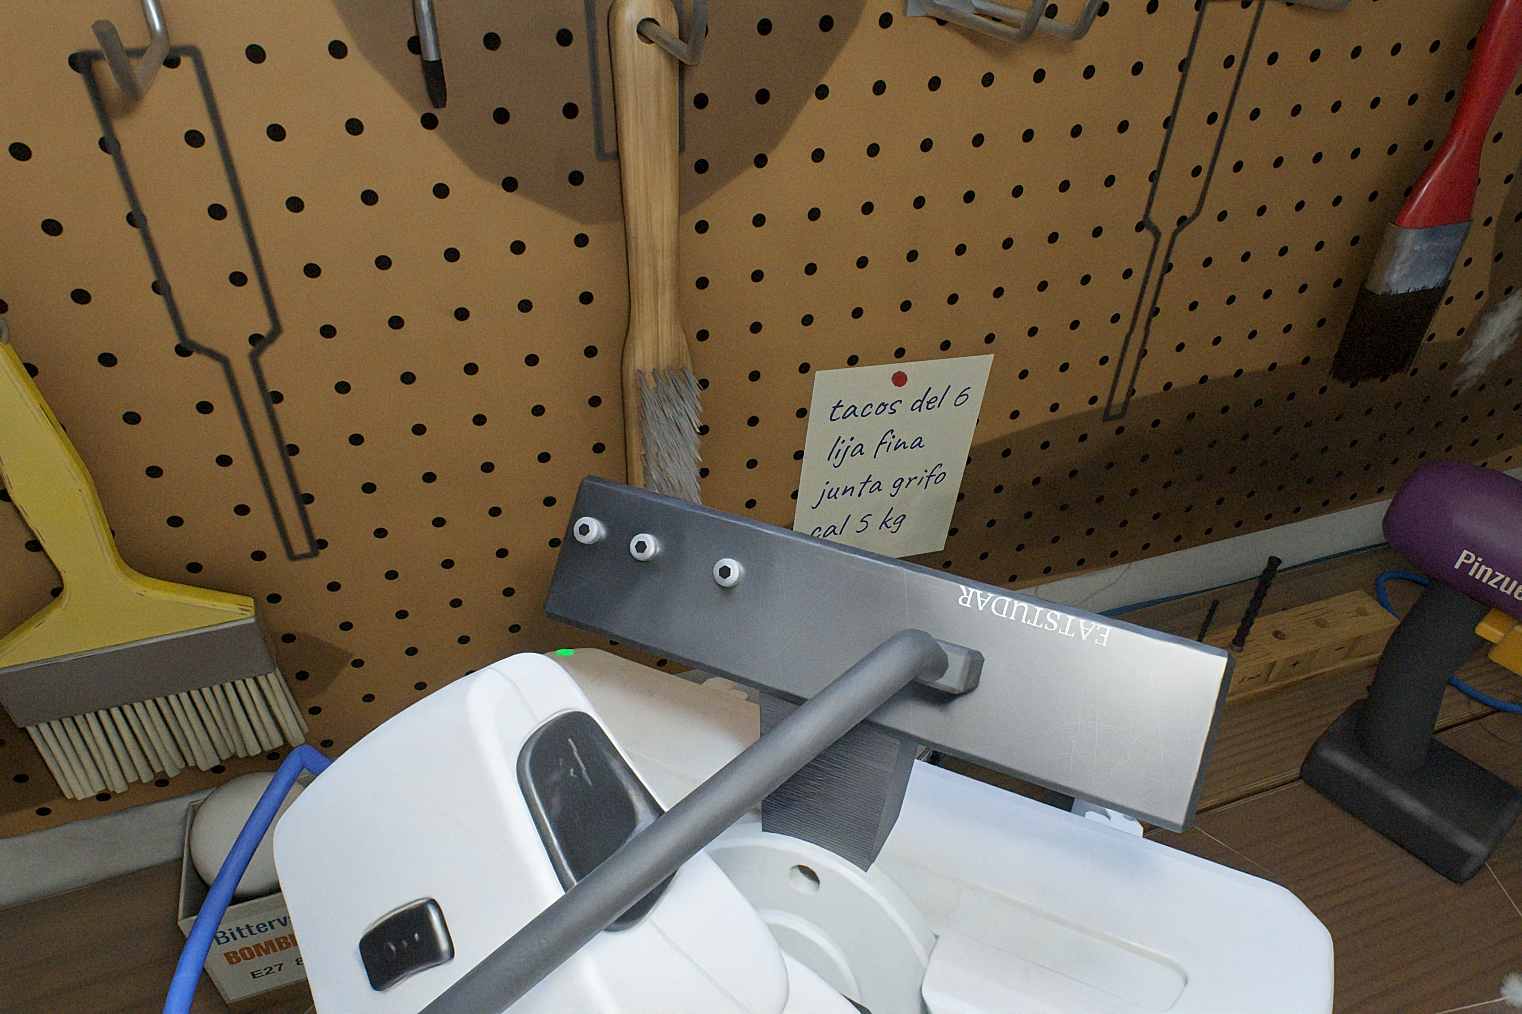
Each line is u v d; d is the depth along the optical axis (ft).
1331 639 2.214
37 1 1.000
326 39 1.104
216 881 0.755
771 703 0.617
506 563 1.615
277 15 1.076
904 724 0.574
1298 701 2.220
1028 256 1.616
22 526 1.306
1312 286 1.889
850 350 1.603
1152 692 0.535
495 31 1.158
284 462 1.379
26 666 1.340
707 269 1.431
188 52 1.067
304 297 1.259
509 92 1.201
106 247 1.150
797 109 1.338
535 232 1.313
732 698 0.885
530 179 1.270
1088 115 1.499
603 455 1.557
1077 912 0.683
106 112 1.073
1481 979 1.731
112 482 1.313
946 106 1.410
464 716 0.475
